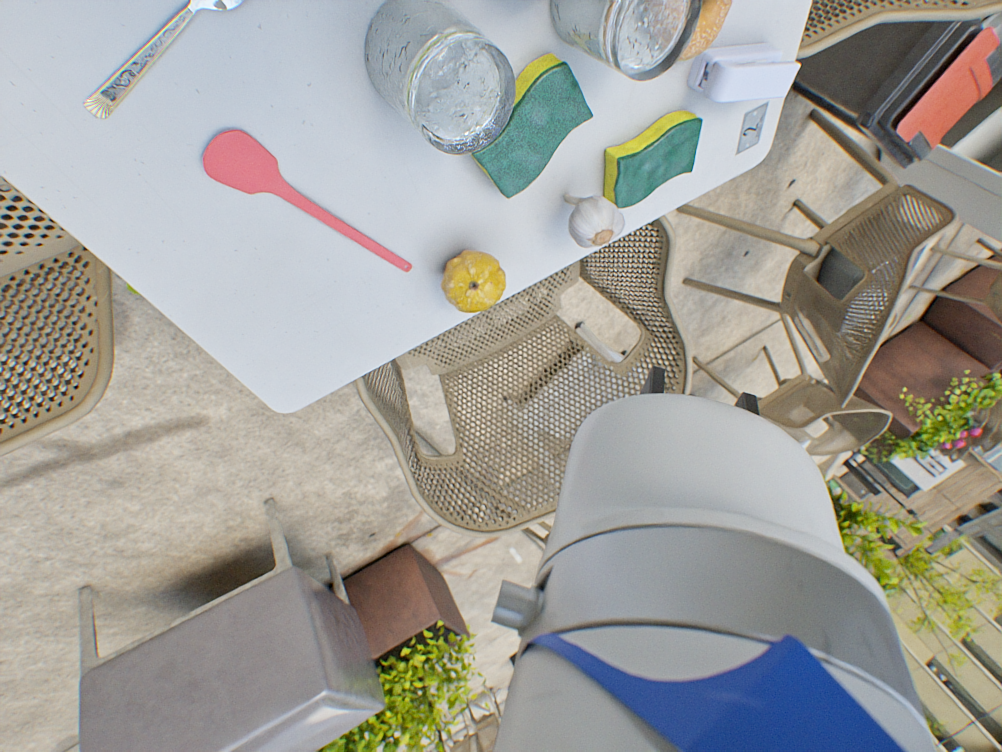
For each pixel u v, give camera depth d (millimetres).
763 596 86
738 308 2719
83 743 1516
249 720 1516
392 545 2747
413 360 1085
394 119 416
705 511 100
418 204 483
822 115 1820
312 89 372
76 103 317
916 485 8282
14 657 1886
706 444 129
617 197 566
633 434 135
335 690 1605
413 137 434
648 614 87
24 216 599
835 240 1618
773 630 82
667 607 87
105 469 1471
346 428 1865
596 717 78
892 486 11338
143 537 1755
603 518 109
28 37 289
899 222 1548
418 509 2593
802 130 1902
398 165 446
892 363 4567
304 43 350
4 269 615
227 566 2131
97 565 1745
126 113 332
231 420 1570
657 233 886
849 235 1604
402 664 2410
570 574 104
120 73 316
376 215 470
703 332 2720
